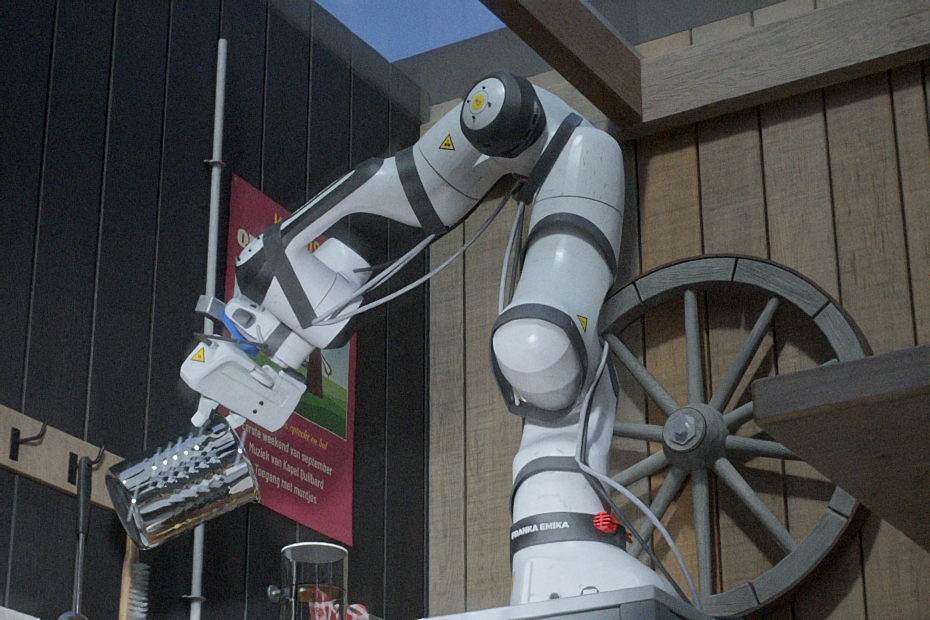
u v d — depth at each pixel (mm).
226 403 2778
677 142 4058
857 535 3573
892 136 3808
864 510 3537
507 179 4250
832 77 3883
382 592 3848
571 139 2417
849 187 3818
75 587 3093
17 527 3008
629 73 4045
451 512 4037
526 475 2270
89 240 3300
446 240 4279
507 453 4015
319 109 4016
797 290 3723
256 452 3579
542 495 2248
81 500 3066
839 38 3882
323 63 4067
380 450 3949
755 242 3884
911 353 1089
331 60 4097
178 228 3521
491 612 2067
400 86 4329
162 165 3519
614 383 2379
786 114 3947
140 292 3388
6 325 3081
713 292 3895
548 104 2466
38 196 3218
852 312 3725
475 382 4115
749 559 3663
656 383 3829
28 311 3140
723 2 4115
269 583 3536
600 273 2352
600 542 2219
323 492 3738
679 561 2168
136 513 2721
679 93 4033
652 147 4085
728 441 3697
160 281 3443
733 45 4005
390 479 3960
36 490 3062
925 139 3768
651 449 3848
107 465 3189
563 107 2494
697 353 3805
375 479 3911
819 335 3745
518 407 2337
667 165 4051
